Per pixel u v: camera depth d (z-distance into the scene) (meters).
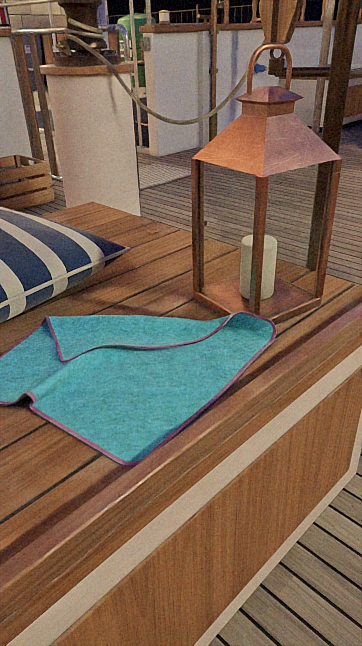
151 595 0.473
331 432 0.690
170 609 0.514
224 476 0.506
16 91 2.664
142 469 0.394
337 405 0.668
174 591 0.506
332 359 0.580
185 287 0.745
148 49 3.200
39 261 0.644
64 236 0.701
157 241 0.917
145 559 0.446
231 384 0.532
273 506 0.627
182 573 0.505
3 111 2.652
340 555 0.810
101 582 0.410
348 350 0.607
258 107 0.549
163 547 0.458
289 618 0.727
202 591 0.558
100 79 1.427
